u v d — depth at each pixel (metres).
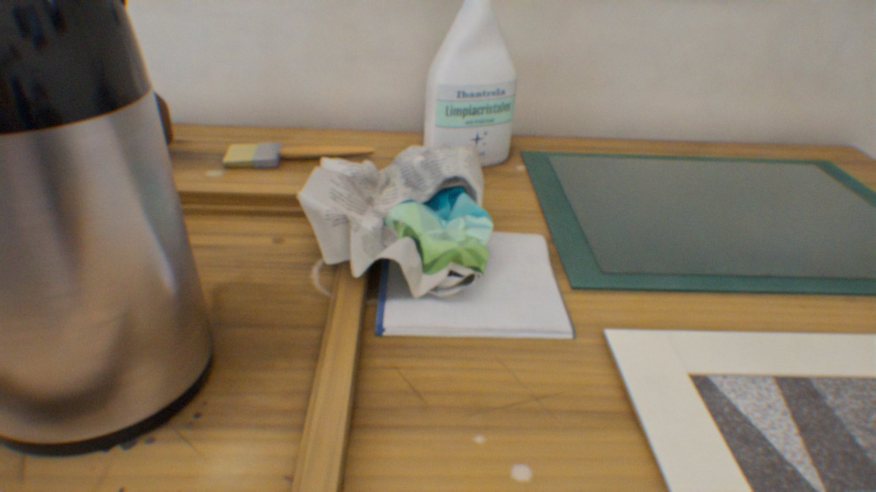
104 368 0.320
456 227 0.491
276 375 0.403
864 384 0.415
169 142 0.684
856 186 0.710
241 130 0.784
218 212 0.587
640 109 0.808
